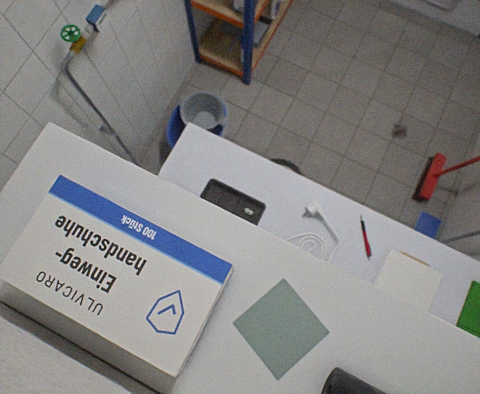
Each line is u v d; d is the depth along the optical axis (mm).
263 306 455
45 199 419
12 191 490
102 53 1487
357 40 2408
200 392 433
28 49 1149
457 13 2338
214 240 475
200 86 2330
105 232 411
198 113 2115
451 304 1150
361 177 2189
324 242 1190
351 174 2193
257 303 456
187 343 383
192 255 404
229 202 1224
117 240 408
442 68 2360
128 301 393
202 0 1860
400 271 1150
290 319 452
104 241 408
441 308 1147
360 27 2431
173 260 403
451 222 2055
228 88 2327
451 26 2433
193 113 2087
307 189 1238
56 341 430
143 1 1581
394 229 1206
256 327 450
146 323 388
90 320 389
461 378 436
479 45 2399
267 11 2343
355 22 2440
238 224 480
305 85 2332
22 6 1062
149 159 2216
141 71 1826
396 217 2132
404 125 2267
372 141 2242
